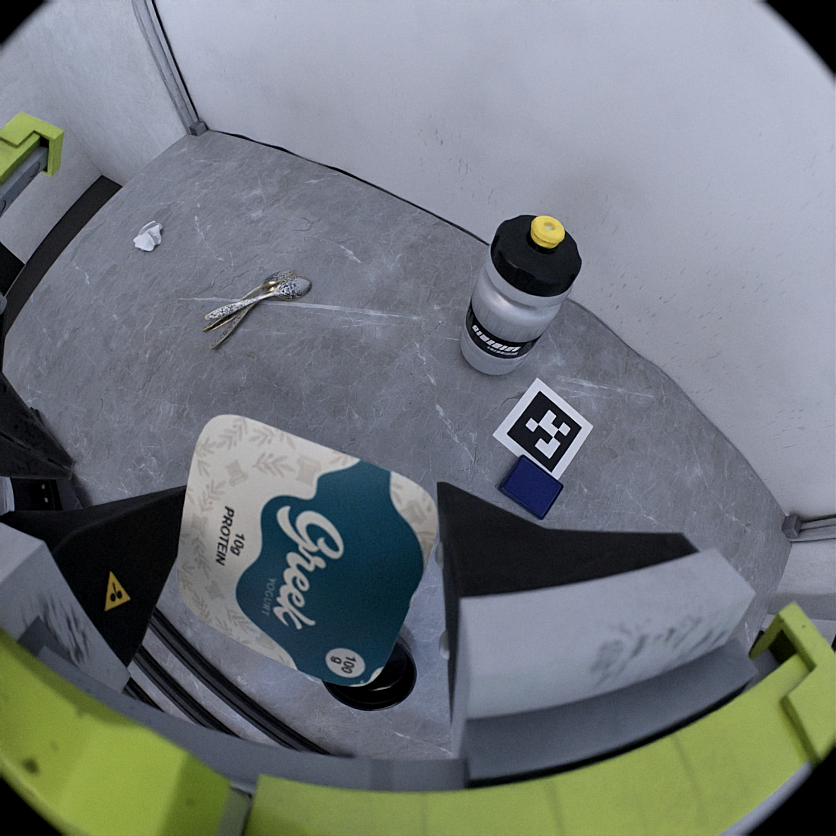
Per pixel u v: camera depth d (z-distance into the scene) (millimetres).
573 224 324
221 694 278
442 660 315
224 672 303
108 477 359
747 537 336
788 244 149
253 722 270
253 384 392
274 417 382
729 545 335
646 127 179
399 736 287
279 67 323
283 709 293
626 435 377
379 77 288
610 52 140
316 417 382
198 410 383
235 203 472
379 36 231
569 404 387
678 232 242
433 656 316
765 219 155
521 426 380
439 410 384
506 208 372
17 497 255
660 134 176
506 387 391
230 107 462
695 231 226
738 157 138
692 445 373
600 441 375
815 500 268
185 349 404
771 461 322
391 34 223
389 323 411
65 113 889
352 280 427
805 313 174
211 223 462
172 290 429
